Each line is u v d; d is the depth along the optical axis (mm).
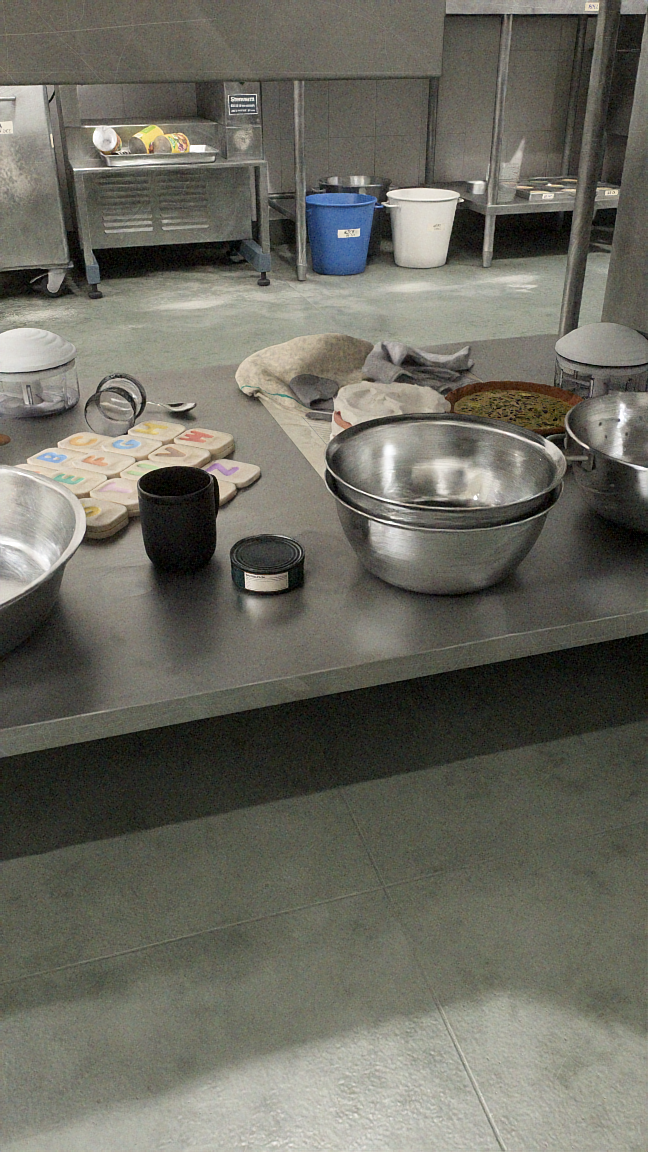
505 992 840
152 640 944
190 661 912
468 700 1209
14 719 835
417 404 1302
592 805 1043
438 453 1143
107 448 1332
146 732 1156
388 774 1088
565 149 3937
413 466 1145
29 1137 731
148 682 883
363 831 1010
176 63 604
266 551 1044
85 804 1048
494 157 3263
